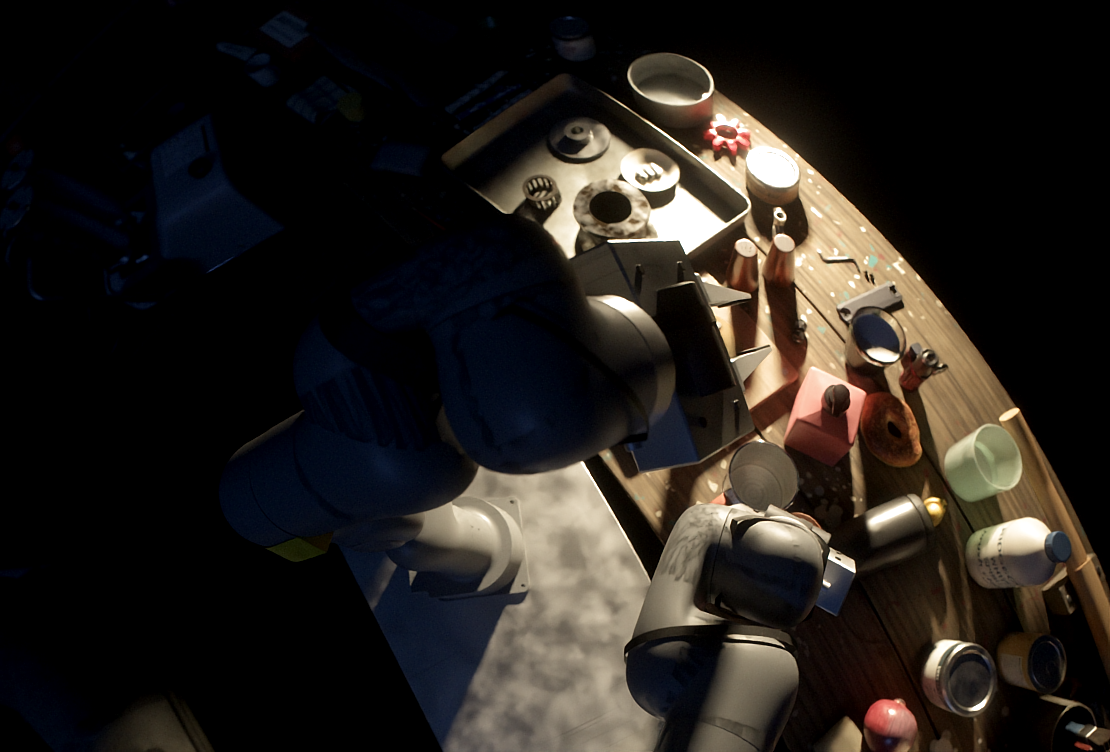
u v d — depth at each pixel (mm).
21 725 2066
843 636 760
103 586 2319
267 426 1980
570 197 816
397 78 1018
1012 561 521
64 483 2365
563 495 880
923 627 705
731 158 699
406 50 1115
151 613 2236
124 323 2180
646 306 302
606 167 783
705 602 479
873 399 671
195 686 1856
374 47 1132
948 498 663
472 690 965
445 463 337
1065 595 548
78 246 1664
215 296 2009
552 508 888
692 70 646
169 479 2150
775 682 397
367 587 1012
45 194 1454
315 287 1860
